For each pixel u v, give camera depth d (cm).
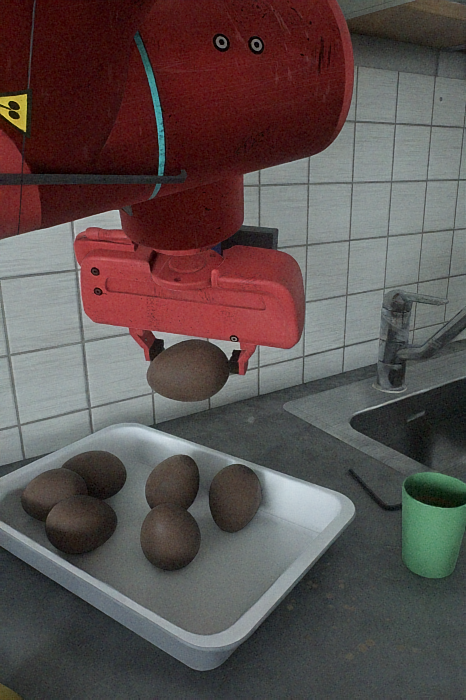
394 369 98.3
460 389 106.4
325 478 72.9
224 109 26.3
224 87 25.9
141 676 44.6
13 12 17.4
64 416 79.8
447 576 55.1
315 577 55.3
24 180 23.0
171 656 46.4
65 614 50.9
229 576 55.5
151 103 24.5
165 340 85.7
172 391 51.9
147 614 44.2
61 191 24.8
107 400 82.9
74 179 24.2
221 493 60.9
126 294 49.6
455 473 107.8
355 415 91.2
